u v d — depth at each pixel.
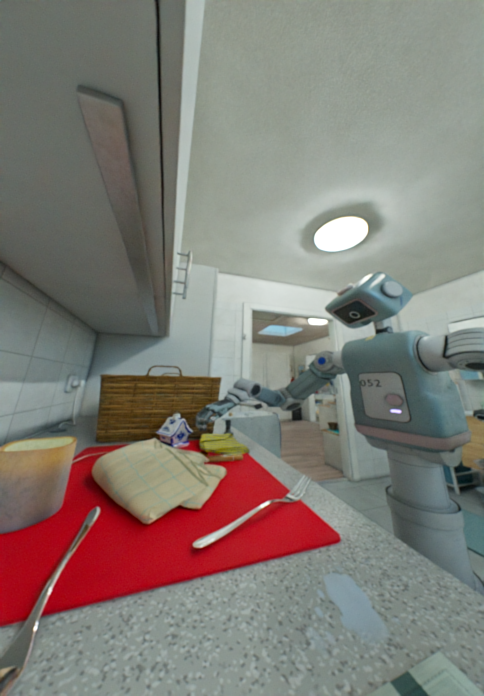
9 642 0.139
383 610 0.161
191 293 1.359
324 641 0.141
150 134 0.226
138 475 0.318
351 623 0.152
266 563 0.202
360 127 0.922
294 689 0.119
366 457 2.084
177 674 0.124
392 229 1.523
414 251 1.770
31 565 0.193
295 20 0.653
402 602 0.167
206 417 0.489
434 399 0.402
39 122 0.217
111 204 0.303
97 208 0.324
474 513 1.497
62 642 0.139
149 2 0.148
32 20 0.156
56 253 0.440
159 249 0.422
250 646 0.138
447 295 2.286
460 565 0.369
